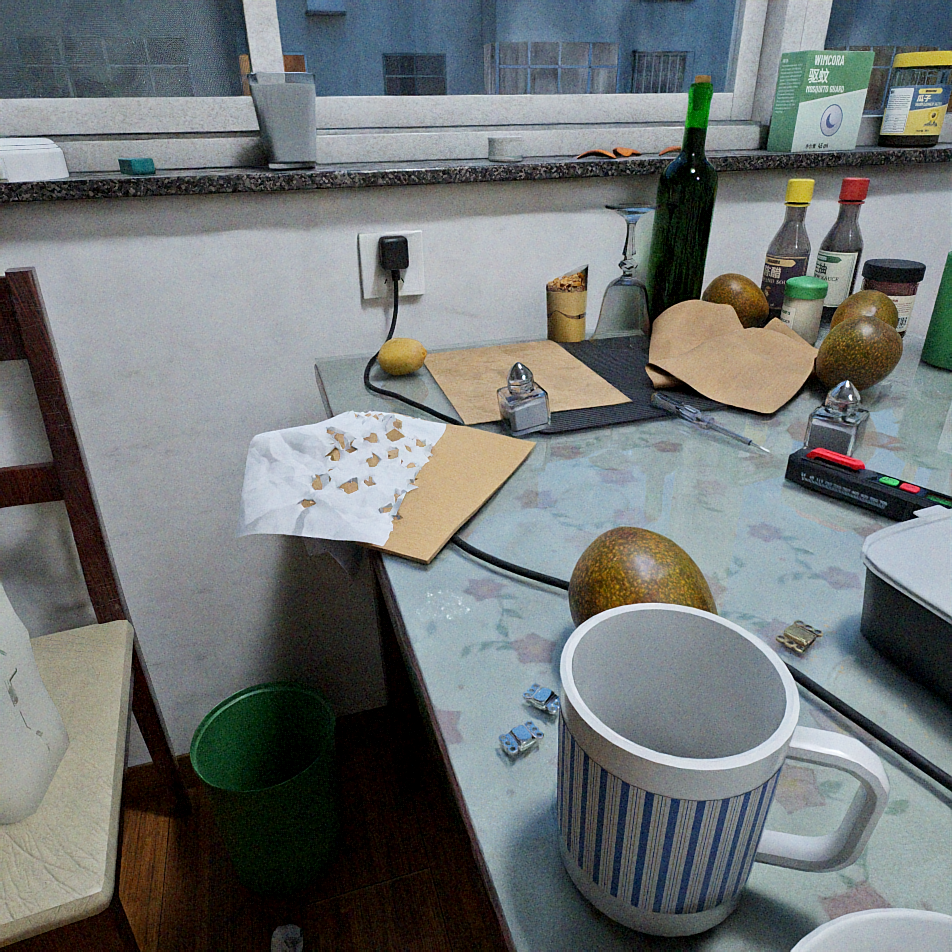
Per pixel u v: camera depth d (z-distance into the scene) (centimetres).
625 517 54.0
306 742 111.9
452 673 39.2
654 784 22.0
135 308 85.4
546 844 29.9
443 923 99.4
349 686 121.5
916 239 116.3
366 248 89.6
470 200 91.8
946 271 79.6
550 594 45.5
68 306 83.2
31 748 65.4
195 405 92.7
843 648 40.5
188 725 114.9
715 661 28.1
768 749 21.8
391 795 118.3
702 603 34.5
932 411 71.9
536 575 45.6
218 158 90.7
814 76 99.1
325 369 86.9
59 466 83.1
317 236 88.1
